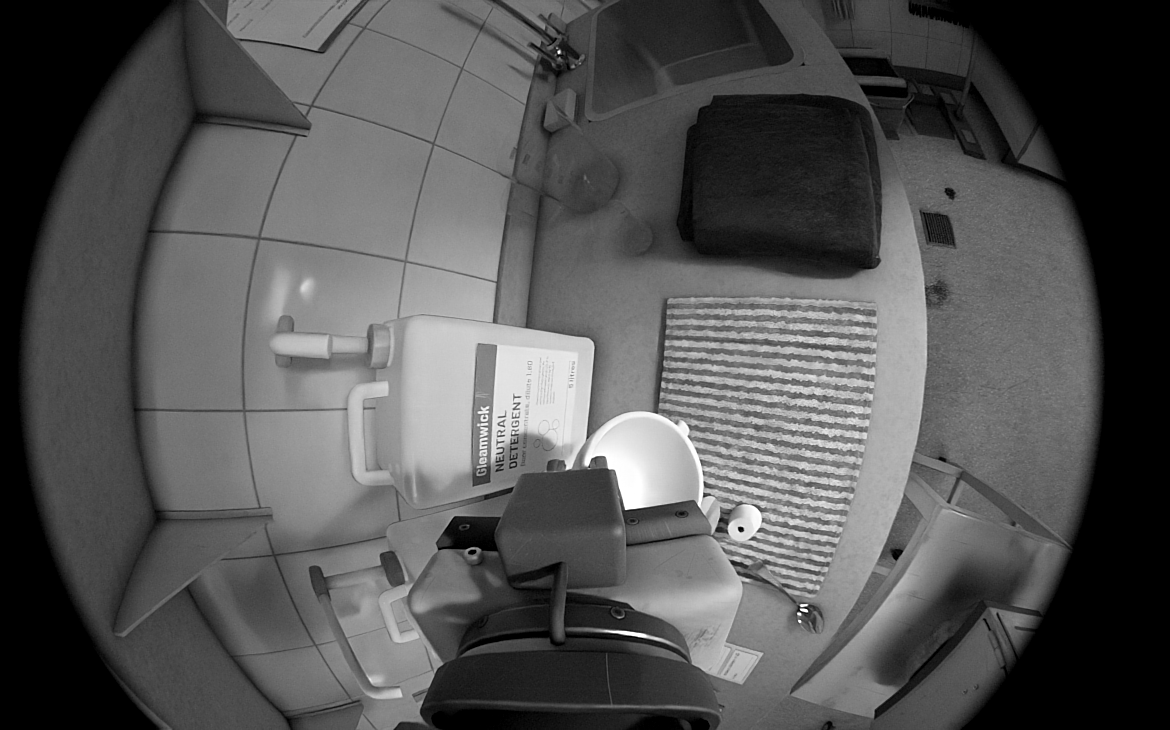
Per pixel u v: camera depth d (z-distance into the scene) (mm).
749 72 225
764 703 181
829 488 208
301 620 239
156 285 115
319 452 296
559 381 352
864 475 186
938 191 377
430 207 372
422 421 238
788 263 245
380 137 290
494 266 470
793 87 193
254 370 230
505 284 469
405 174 333
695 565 67
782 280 251
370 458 349
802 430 234
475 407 271
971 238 310
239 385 216
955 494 315
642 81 538
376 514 353
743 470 274
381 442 287
